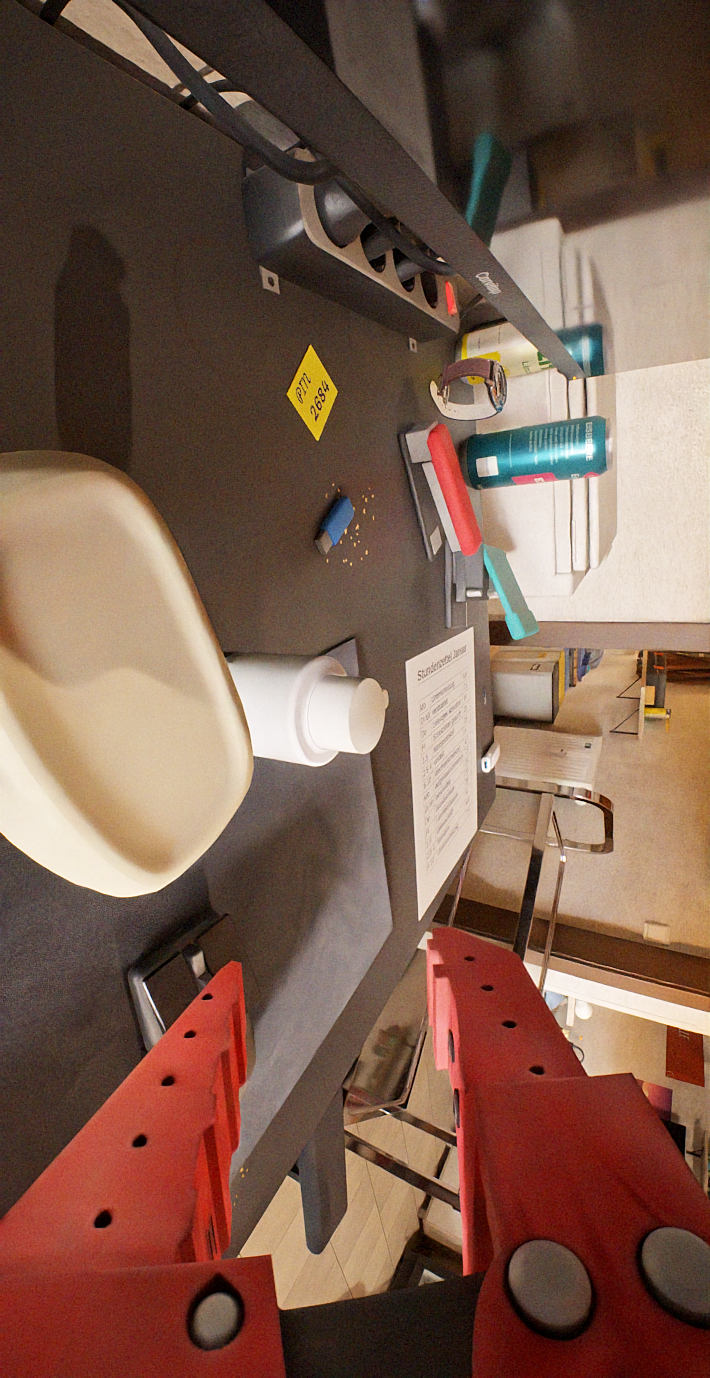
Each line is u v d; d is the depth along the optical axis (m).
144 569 0.073
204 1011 0.078
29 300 0.178
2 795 0.062
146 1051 0.233
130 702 0.073
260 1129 0.321
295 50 0.072
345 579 0.389
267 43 0.070
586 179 0.118
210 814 0.087
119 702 0.071
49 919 0.197
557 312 0.227
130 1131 0.053
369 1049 1.073
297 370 0.324
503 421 0.679
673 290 0.205
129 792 0.073
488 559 0.547
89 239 0.195
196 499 0.260
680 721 2.912
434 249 0.155
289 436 0.322
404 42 0.072
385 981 0.490
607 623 1.151
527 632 0.550
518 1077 0.059
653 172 0.115
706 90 0.086
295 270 0.296
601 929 1.641
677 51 0.076
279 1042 0.337
